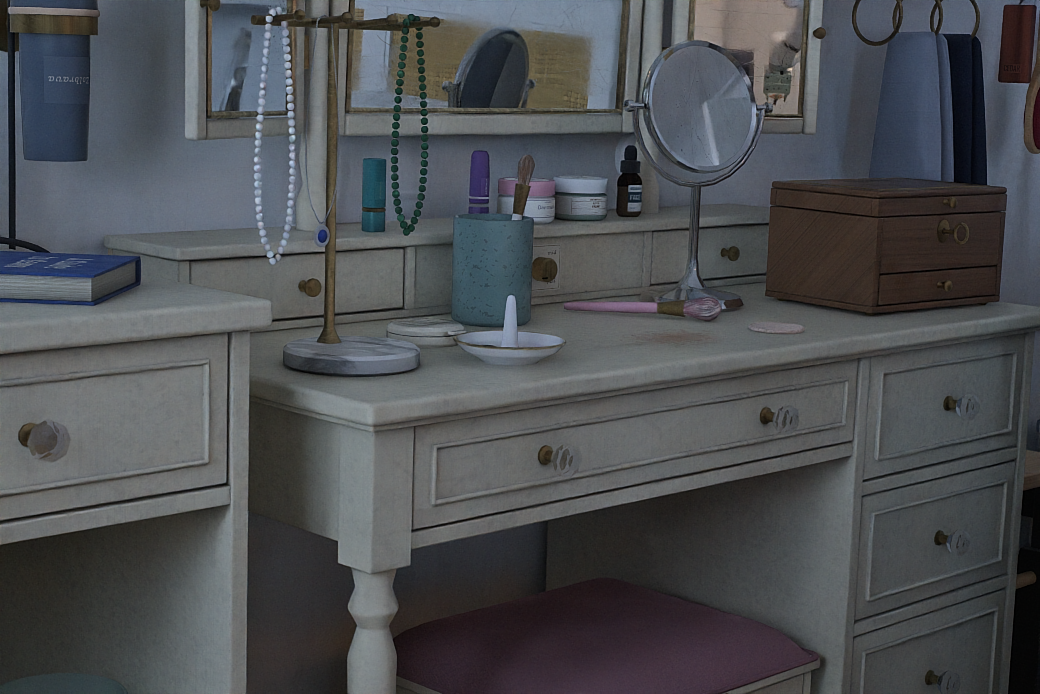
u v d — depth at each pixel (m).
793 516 1.938
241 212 1.869
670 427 1.669
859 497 1.888
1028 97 2.628
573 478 1.584
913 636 1.993
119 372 1.296
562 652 1.782
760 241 2.226
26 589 1.620
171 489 1.344
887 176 2.437
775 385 1.768
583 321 1.864
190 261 1.665
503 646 1.792
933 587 2.012
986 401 2.036
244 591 1.401
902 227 1.972
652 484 1.665
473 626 1.853
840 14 2.510
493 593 2.196
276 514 1.532
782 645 1.884
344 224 1.908
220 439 1.368
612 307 1.916
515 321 1.605
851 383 1.855
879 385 1.888
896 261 1.974
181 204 1.818
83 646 1.557
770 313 1.968
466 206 2.081
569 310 1.941
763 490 1.964
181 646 1.447
